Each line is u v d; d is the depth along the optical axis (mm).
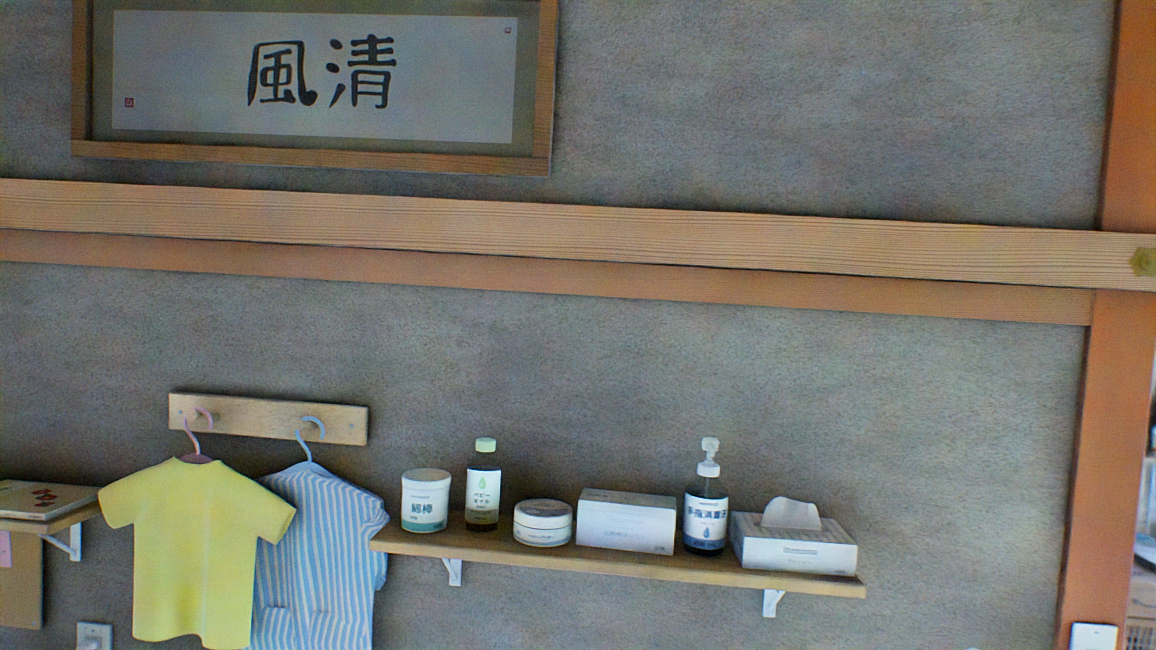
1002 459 1136
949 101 1116
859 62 1126
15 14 1262
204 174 1242
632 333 1184
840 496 1164
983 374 1132
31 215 1230
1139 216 1083
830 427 1160
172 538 1177
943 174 1123
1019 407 1129
